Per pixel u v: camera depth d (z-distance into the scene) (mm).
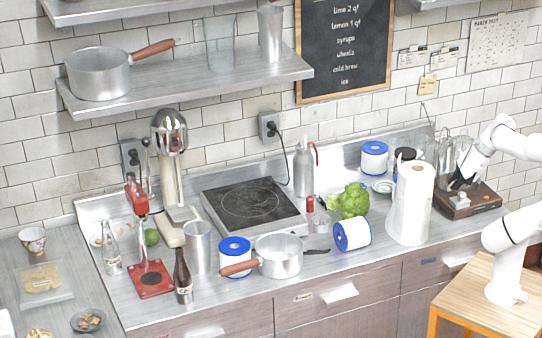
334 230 2906
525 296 2834
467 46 3329
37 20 2538
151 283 2722
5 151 2734
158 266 2797
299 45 2971
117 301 2669
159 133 2673
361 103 3261
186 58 2813
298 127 3195
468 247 3060
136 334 2591
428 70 3312
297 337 2934
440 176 3233
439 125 3508
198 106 2952
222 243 2755
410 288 3050
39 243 2806
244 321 2773
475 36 3309
